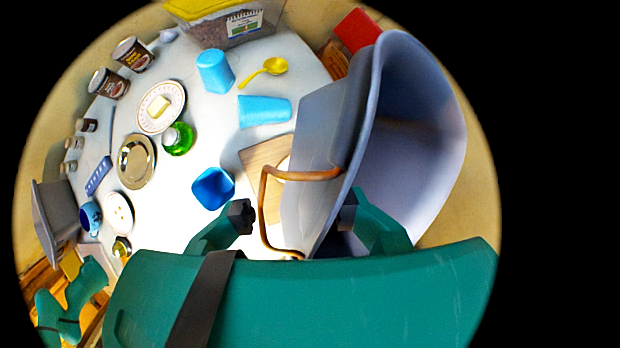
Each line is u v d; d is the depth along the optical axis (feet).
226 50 0.553
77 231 0.944
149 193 0.980
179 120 0.785
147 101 0.647
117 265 1.275
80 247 1.102
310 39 1.012
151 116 0.674
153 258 0.193
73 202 0.834
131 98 0.617
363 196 0.179
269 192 0.979
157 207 1.030
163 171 0.924
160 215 1.058
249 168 0.912
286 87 0.723
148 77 0.561
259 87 0.724
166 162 0.900
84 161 0.741
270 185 0.961
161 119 0.749
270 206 1.018
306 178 0.174
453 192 0.894
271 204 1.012
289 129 0.858
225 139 0.873
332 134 0.218
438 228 1.501
